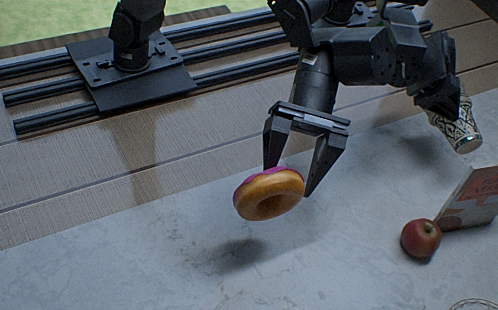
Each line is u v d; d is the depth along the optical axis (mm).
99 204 948
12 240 883
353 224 999
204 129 1088
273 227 970
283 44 1286
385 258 964
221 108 1130
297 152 1087
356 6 1343
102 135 1042
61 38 2434
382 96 1225
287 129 788
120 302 845
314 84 803
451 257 986
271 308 875
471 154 1153
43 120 1016
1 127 1018
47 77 1113
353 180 1063
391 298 918
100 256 887
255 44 1246
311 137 1117
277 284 903
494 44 1410
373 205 1032
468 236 1020
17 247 876
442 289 943
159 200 970
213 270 902
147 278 876
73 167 987
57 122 1035
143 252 903
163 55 1148
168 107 1110
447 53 947
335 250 959
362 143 1127
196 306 859
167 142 1054
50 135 1024
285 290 898
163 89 1101
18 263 860
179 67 1147
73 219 923
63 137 1025
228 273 902
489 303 909
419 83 945
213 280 891
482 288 955
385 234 996
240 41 1238
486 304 909
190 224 949
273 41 1272
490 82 1312
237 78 1185
